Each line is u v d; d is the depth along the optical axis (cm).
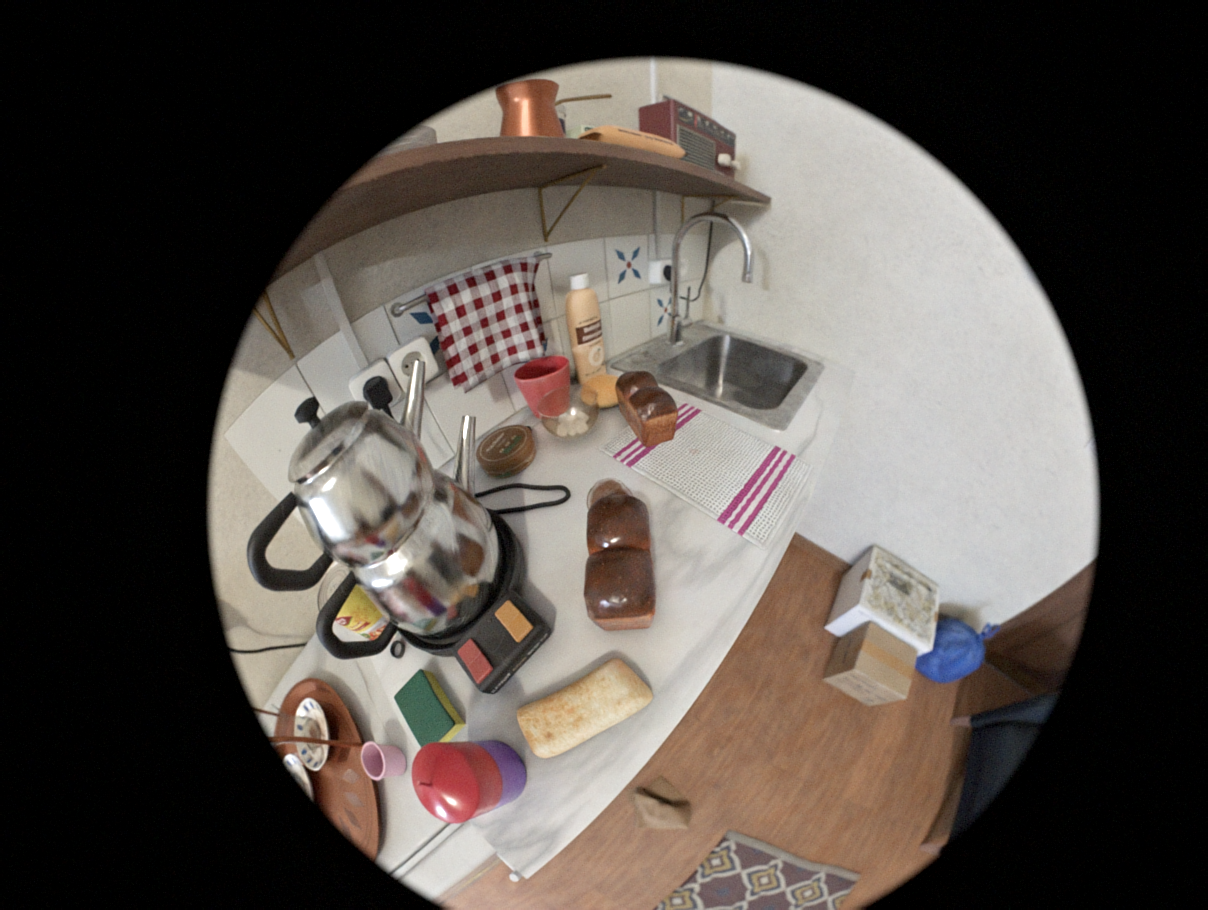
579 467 45.4
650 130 26.1
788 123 29.0
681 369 76.1
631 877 52.5
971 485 62.0
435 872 11.4
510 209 29.7
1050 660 45.4
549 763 21.1
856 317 61.6
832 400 59.1
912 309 48.6
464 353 34.8
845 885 36.8
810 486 42.3
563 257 43.3
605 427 51.6
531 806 17.9
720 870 52.9
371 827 12.1
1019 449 42.9
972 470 59.6
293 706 18.4
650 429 44.1
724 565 34.6
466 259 30.5
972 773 41.3
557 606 31.7
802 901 36.8
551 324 50.9
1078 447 23.9
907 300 48.0
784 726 88.1
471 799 12.1
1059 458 31.3
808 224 50.8
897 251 40.8
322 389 22.3
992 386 42.4
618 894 47.0
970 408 51.2
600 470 44.8
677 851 59.9
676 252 55.0
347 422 13.3
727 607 31.4
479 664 23.0
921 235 33.2
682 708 24.9
